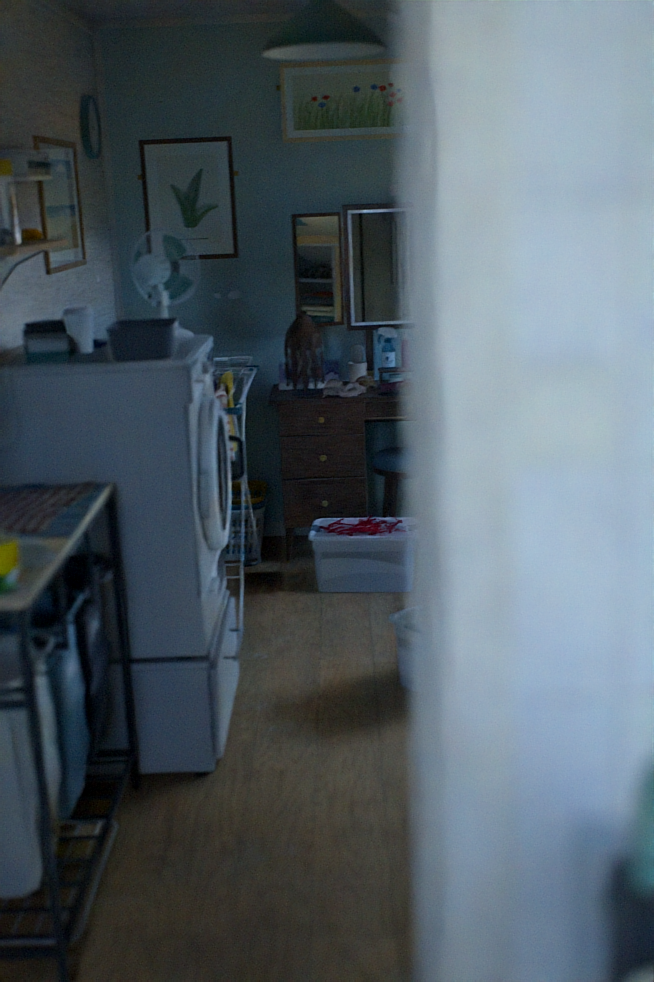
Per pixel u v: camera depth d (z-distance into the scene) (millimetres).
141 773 3299
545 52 824
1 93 3621
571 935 994
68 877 2840
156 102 5113
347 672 3985
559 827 981
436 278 853
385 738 3493
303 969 2468
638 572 922
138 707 3247
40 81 4111
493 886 979
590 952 995
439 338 862
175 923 2642
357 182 5194
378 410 4985
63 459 3072
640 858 877
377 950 2520
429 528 929
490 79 815
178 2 4646
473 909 985
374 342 5376
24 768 2338
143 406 3036
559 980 1019
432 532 915
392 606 4599
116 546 3068
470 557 905
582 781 969
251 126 5136
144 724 3260
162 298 3415
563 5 816
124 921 2658
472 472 888
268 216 5234
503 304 855
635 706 952
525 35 821
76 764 2785
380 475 5115
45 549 2462
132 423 3047
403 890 2731
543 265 862
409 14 874
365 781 3243
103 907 2714
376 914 2645
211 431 3201
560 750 962
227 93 5101
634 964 864
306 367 4947
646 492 905
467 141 826
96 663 2939
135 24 5031
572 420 879
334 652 4163
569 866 990
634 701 951
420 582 989
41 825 2298
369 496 5564
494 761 950
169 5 4709
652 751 962
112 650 3094
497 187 834
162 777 3313
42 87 4137
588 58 825
